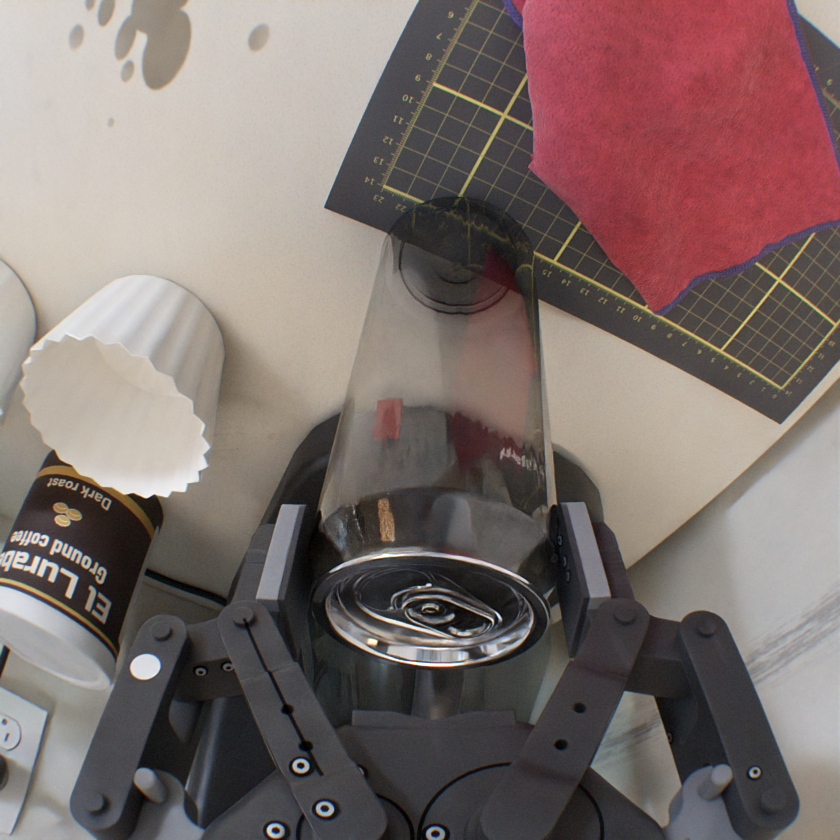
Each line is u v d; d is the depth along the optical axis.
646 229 0.242
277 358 0.333
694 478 0.368
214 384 0.305
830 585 0.280
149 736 0.105
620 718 0.400
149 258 0.294
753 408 0.322
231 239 0.285
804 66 0.189
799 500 0.329
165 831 0.092
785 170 0.224
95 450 0.321
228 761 0.327
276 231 0.281
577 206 0.239
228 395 0.354
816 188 0.225
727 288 0.274
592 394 0.331
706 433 0.342
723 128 0.212
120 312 0.265
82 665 0.338
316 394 0.348
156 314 0.277
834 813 0.209
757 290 0.271
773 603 0.317
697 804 0.095
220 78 0.229
